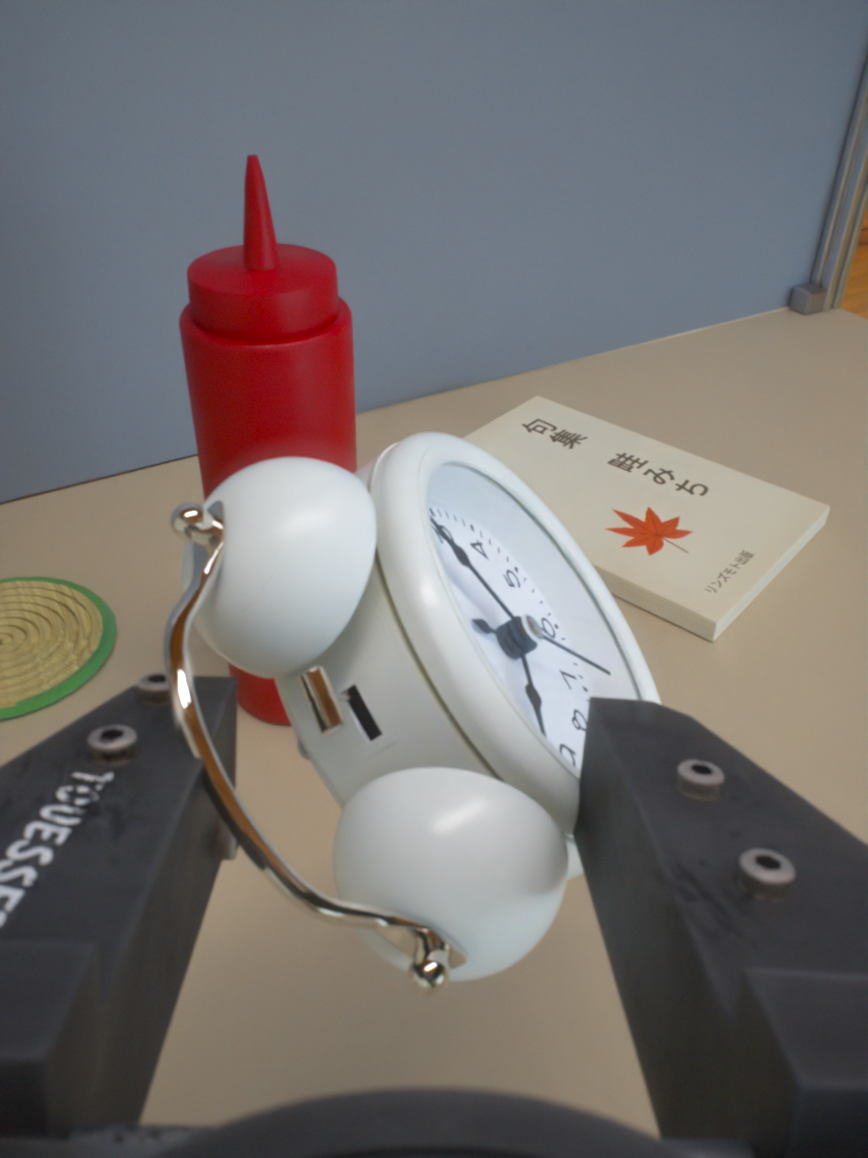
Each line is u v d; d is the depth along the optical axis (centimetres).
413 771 14.8
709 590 44.9
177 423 54.2
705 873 11.1
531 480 52.3
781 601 46.4
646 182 63.1
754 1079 8.2
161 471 54.3
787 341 71.7
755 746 38.8
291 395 30.4
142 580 46.2
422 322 59.4
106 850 10.7
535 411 58.8
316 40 47.6
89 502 51.5
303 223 52.1
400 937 14.0
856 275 329.3
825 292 75.6
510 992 30.1
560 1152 5.6
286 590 14.7
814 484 55.3
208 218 49.3
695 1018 9.7
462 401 62.3
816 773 37.7
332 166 51.3
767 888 10.7
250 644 15.1
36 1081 7.1
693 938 10.0
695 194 65.8
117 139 45.1
